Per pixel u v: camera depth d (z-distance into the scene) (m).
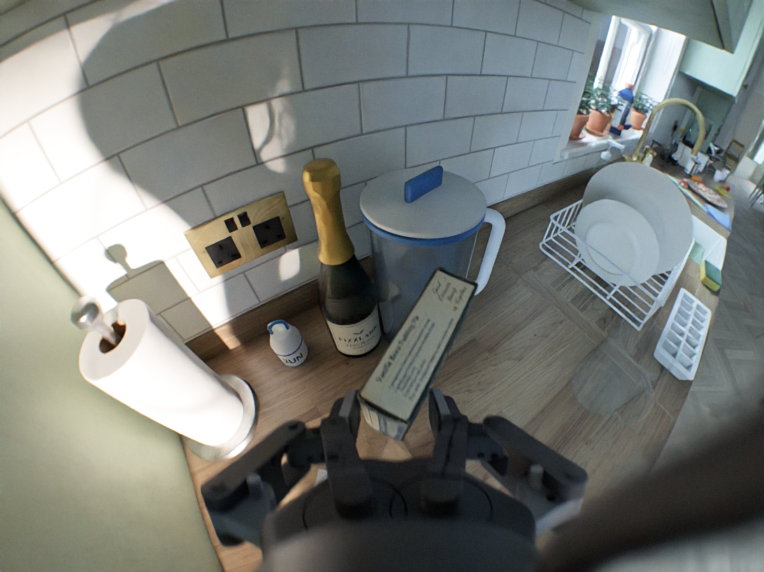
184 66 0.186
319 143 0.342
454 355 0.472
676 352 0.450
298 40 0.239
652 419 0.388
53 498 0.083
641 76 1.027
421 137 0.435
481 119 0.483
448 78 0.386
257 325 0.455
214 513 0.061
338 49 0.272
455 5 0.303
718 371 1.382
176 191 0.257
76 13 0.084
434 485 0.073
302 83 0.276
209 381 0.296
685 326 0.498
